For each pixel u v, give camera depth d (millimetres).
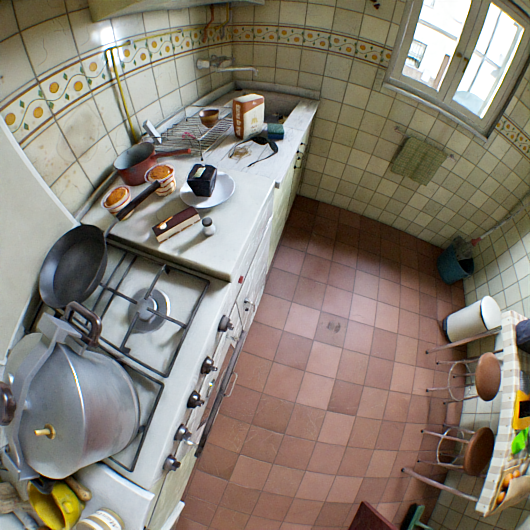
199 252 492
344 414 1055
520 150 605
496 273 1085
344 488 814
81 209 534
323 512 733
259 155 709
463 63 481
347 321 1332
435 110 802
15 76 138
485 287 1187
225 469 883
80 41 231
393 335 1286
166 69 597
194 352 420
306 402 1094
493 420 655
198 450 442
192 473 852
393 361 1203
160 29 433
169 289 483
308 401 1097
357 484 820
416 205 1444
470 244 1257
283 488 832
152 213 547
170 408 360
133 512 212
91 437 175
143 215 544
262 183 612
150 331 431
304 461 919
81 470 236
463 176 1034
